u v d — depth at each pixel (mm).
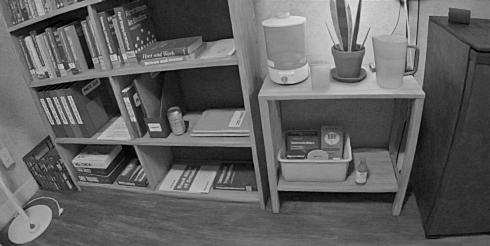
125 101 1308
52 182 1724
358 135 1443
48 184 1769
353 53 1007
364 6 1114
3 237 1440
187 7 1274
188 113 1553
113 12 1149
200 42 1214
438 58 968
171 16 1313
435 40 980
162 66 1134
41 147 1887
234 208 1471
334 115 1418
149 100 1331
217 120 1381
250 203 1448
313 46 1263
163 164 1663
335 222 1288
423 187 1160
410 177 1369
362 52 1016
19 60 1300
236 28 986
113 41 1164
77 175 1693
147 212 1527
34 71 1362
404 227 1177
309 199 1442
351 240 1185
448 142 905
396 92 959
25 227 1460
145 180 1577
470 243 1007
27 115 1767
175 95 1446
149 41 1277
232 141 1260
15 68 1650
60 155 1612
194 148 1712
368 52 1213
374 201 1347
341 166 1215
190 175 1622
